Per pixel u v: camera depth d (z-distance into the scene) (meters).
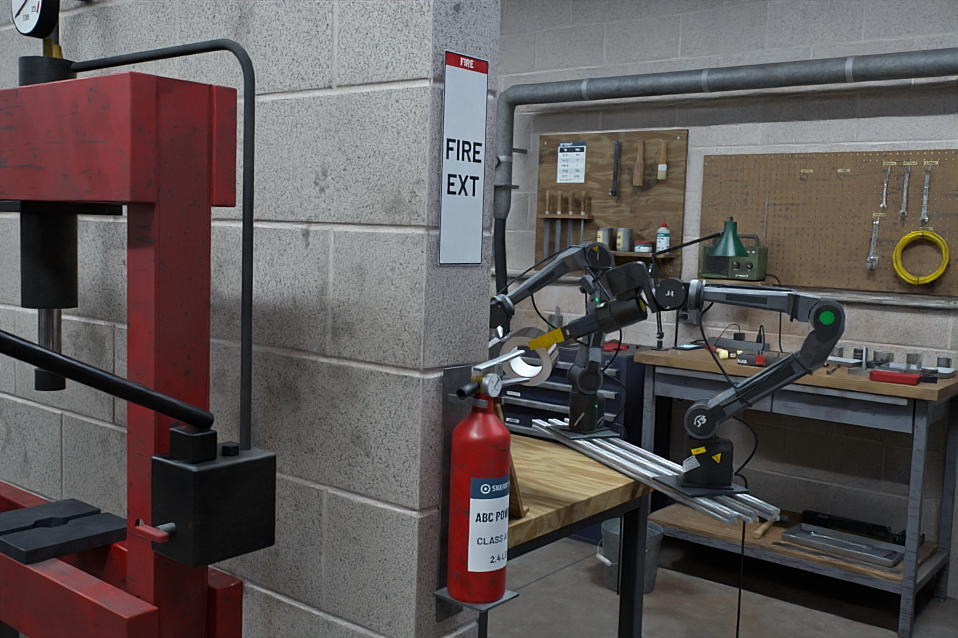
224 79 1.597
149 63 1.733
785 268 4.082
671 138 4.393
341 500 1.467
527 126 4.923
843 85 3.916
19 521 1.409
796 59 4.032
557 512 1.670
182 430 1.124
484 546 1.352
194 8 1.639
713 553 4.185
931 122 3.713
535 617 3.427
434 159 1.329
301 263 1.498
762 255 4.063
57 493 2.027
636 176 4.475
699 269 4.333
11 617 1.322
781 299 1.680
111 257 1.845
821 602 3.661
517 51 4.939
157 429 1.159
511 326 5.054
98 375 1.022
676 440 4.476
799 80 3.803
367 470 1.427
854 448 3.962
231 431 1.633
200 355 1.198
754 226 4.160
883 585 3.359
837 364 3.640
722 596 3.688
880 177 3.819
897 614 3.568
